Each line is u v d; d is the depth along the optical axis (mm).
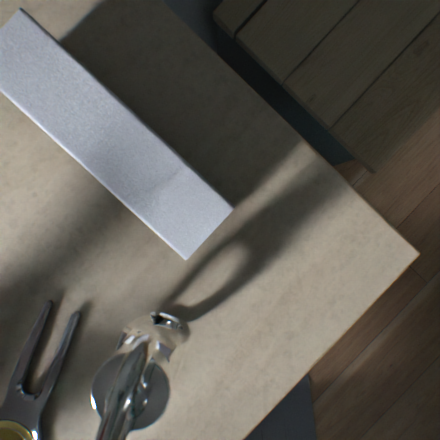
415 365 1047
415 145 1017
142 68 129
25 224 131
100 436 62
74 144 105
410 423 1055
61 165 130
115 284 133
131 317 134
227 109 131
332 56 550
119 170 106
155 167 106
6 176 130
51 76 104
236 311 134
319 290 135
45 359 134
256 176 132
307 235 134
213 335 135
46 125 105
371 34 550
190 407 136
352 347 1040
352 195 133
